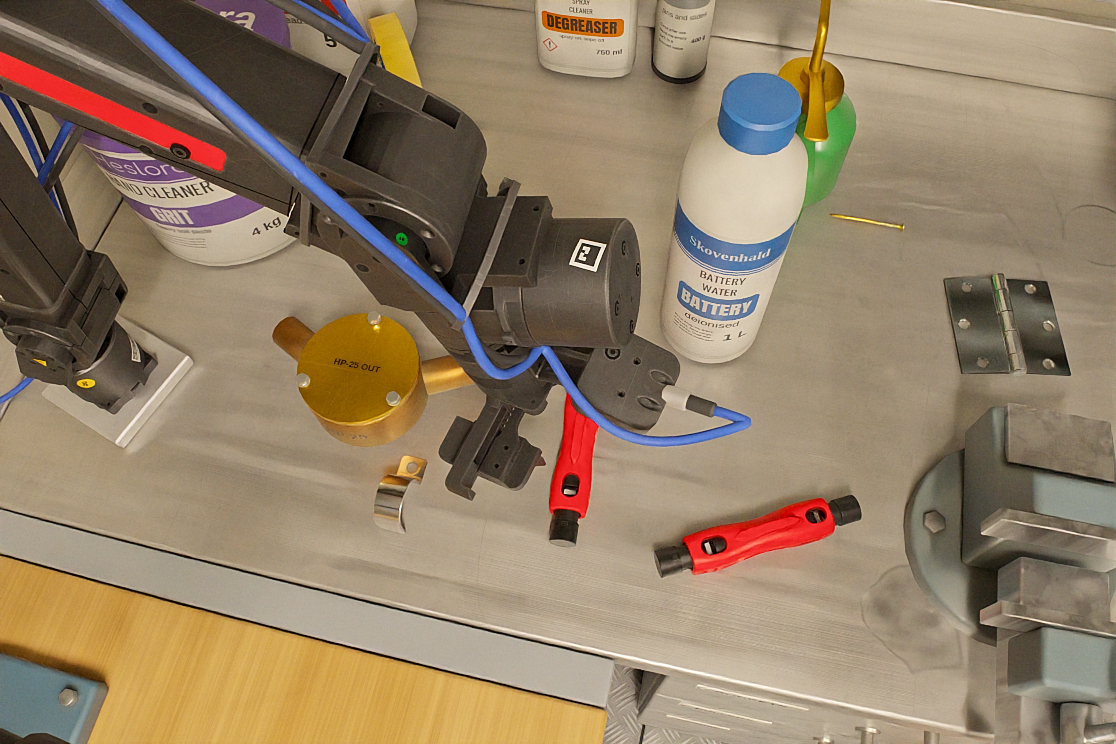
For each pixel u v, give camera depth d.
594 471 0.633
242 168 0.334
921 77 0.804
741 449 0.637
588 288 0.374
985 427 0.570
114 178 0.634
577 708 0.557
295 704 0.563
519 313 0.389
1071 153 0.757
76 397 0.659
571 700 0.566
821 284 0.701
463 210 0.359
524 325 0.393
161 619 0.591
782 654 0.568
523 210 0.388
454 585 0.597
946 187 0.743
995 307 0.680
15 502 0.635
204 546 0.615
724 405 0.654
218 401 0.669
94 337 0.563
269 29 0.617
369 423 0.595
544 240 0.385
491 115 0.797
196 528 0.621
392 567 0.604
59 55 0.295
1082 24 0.724
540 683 0.565
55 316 0.522
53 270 0.503
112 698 0.567
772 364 0.668
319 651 0.579
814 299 0.694
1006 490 0.516
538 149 0.776
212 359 0.686
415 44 0.844
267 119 0.321
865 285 0.699
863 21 0.779
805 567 0.595
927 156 0.760
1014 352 0.654
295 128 0.326
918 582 0.584
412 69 0.686
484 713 0.557
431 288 0.333
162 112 0.311
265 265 0.727
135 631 0.588
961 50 0.780
